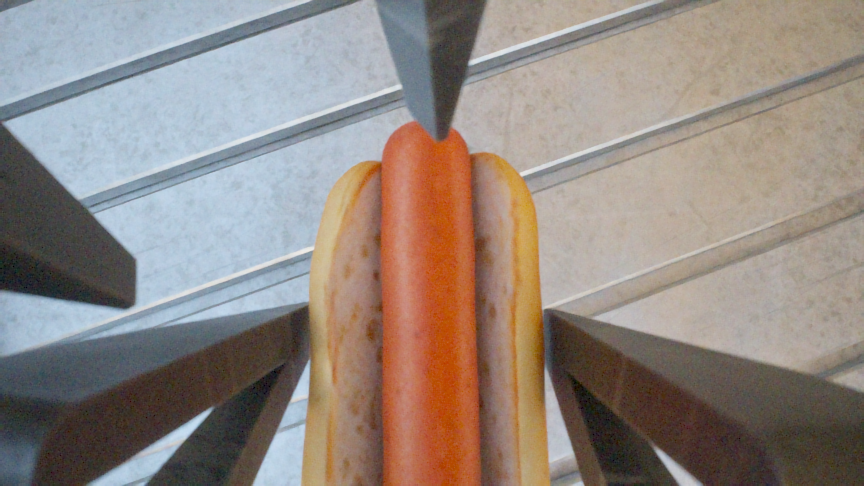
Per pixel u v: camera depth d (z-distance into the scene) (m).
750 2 0.263
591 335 0.094
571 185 0.246
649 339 0.090
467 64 0.064
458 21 0.059
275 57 0.260
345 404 0.110
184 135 0.253
